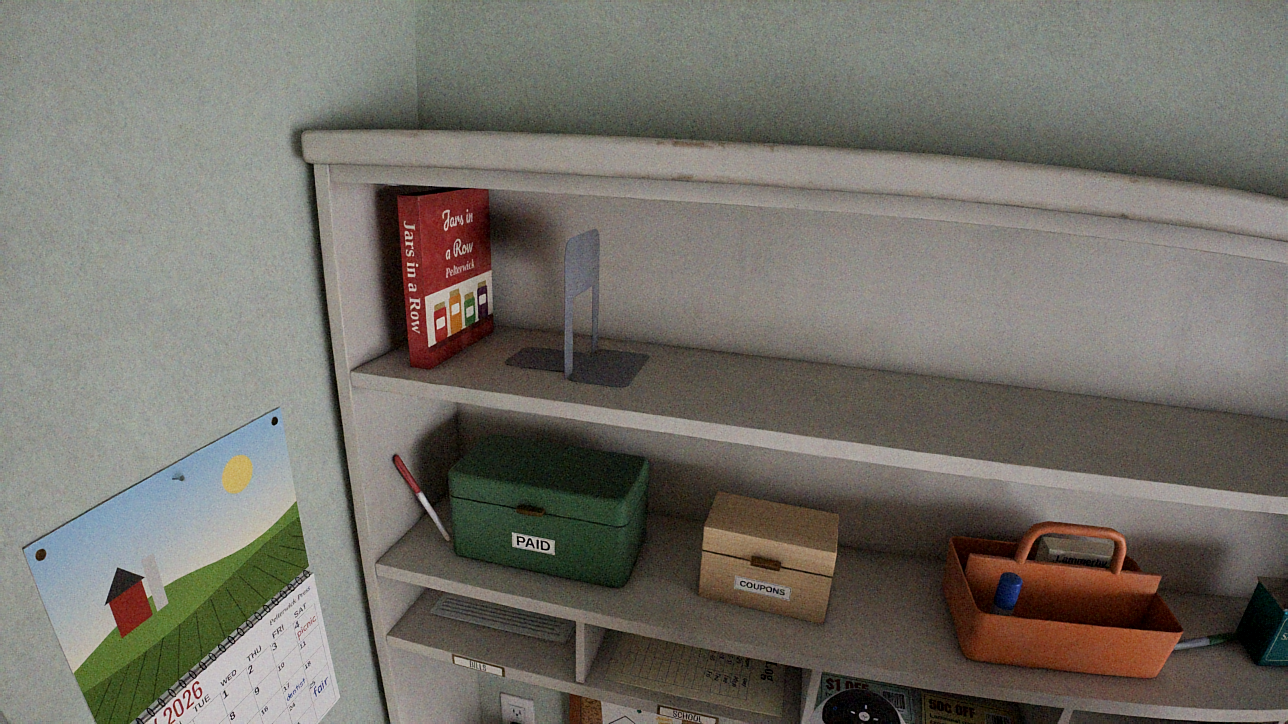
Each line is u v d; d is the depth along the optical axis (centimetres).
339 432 82.0
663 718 113.3
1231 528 79.2
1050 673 70.3
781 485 93.6
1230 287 70.7
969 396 77.0
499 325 96.6
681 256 86.5
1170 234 50.9
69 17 41.7
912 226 78.3
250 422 66.7
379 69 80.2
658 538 94.1
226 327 62.5
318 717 80.9
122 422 52.0
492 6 82.7
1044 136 72.1
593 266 81.6
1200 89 65.8
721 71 78.7
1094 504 83.2
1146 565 83.9
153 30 49.4
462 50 85.5
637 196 61.3
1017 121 72.3
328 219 70.2
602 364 81.8
